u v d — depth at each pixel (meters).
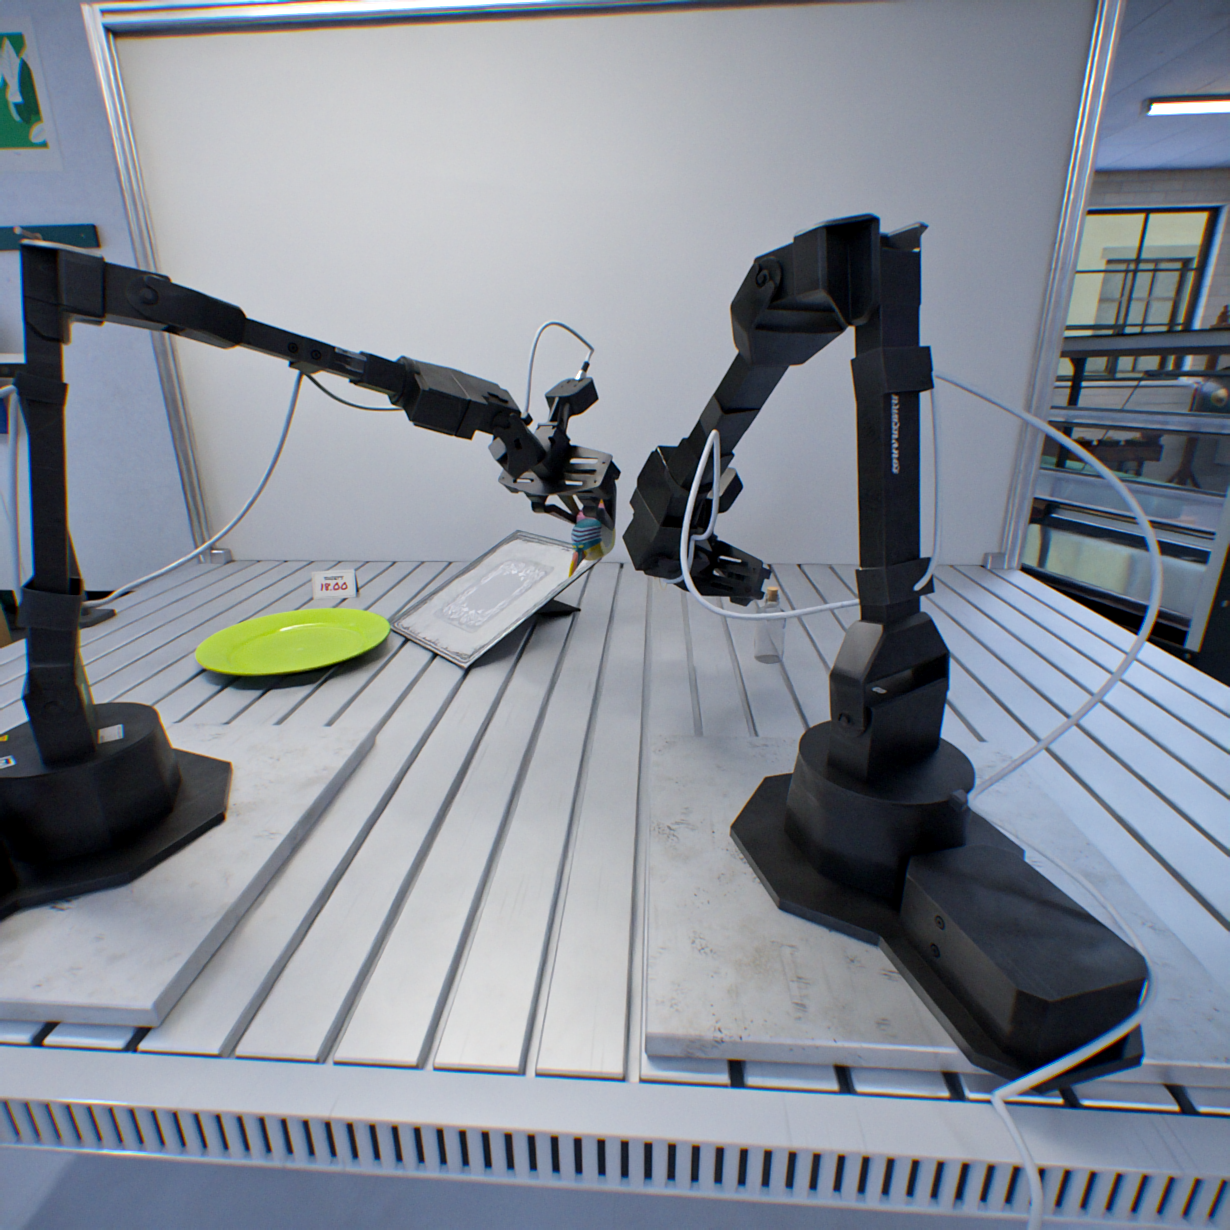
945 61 1.132
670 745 0.707
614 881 0.546
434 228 1.266
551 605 1.159
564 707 0.829
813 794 0.509
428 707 0.833
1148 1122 0.371
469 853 0.580
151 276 0.485
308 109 1.218
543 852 0.580
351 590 1.243
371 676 0.925
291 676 0.924
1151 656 0.951
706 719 0.796
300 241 1.289
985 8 1.106
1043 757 0.710
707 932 0.472
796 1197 0.375
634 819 0.621
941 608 1.158
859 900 0.486
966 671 0.928
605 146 1.205
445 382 0.645
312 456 1.419
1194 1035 0.395
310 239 1.287
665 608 1.166
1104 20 1.076
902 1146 0.361
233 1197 0.824
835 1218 0.796
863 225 0.432
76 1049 0.421
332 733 0.739
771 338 0.506
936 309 1.250
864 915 0.472
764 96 1.165
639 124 1.190
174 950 0.463
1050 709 0.809
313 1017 0.434
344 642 1.025
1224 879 0.540
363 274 1.300
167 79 1.219
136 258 1.291
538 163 1.220
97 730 0.580
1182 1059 0.382
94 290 0.471
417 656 0.983
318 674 0.929
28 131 2.288
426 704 0.841
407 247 1.279
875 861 0.485
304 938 0.511
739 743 0.709
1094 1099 0.380
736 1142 0.364
